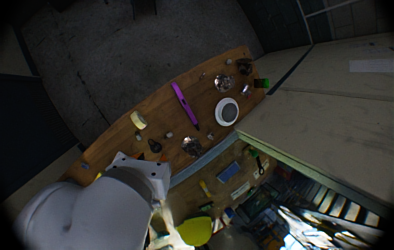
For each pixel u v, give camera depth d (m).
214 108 0.408
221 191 0.534
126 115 0.305
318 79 0.342
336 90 0.230
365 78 0.148
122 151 0.318
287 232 6.577
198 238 0.371
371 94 0.112
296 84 0.428
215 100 0.403
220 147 0.443
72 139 0.787
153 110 0.334
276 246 2.916
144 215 0.070
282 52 1.131
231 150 0.483
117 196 0.063
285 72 0.604
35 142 0.346
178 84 0.346
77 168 0.250
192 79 0.359
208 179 0.474
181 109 0.366
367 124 0.096
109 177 0.079
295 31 0.901
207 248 1.488
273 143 0.280
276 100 0.433
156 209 0.413
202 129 0.408
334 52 0.403
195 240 0.366
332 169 0.116
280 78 0.576
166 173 0.147
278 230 7.399
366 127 0.096
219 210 0.591
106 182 0.070
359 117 0.121
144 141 0.341
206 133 0.417
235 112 0.414
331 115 0.195
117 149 0.310
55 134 0.577
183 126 0.380
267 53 1.517
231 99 0.413
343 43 0.404
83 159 0.259
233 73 0.409
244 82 0.436
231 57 0.392
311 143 0.194
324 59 0.425
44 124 0.482
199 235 0.382
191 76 0.355
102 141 0.284
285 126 0.298
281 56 0.986
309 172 0.171
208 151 0.430
